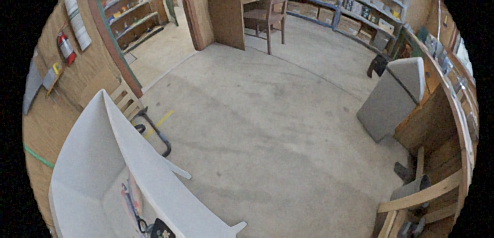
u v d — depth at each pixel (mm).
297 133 1152
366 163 968
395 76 652
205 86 1465
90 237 151
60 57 317
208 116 1267
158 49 2094
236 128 1195
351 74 1547
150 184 184
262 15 1465
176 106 1346
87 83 763
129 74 1196
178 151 1101
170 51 1976
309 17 2410
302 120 1213
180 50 1948
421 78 454
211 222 287
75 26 297
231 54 1759
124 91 1167
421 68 448
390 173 879
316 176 963
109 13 1461
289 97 1347
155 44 2254
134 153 228
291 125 1192
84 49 564
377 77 1553
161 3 2450
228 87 1439
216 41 1958
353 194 854
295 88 1407
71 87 585
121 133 229
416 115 715
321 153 1052
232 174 1003
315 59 1683
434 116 526
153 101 1408
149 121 1226
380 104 885
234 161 1054
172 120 1261
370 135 1099
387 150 999
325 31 2240
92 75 786
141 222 355
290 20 2463
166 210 154
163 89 1495
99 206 336
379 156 982
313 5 2302
